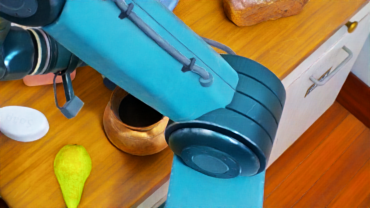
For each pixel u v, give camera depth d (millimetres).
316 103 1553
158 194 969
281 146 1598
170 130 486
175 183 506
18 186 792
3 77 600
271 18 965
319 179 1750
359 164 1783
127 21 403
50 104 867
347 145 1819
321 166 1775
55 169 766
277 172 1758
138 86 436
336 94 1730
